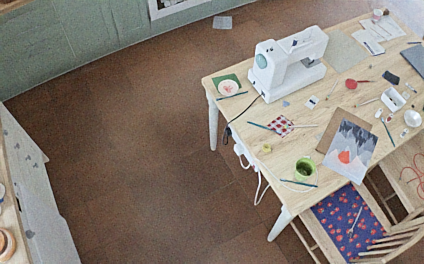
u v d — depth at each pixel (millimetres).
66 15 2331
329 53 1867
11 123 1813
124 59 2888
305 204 1394
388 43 1921
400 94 1702
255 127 1609
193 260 1980
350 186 1735
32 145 2080
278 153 1531
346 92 1713
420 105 1660
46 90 2731
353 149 1522
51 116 2582
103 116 2569
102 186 2255
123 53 2929
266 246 2014
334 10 3221
